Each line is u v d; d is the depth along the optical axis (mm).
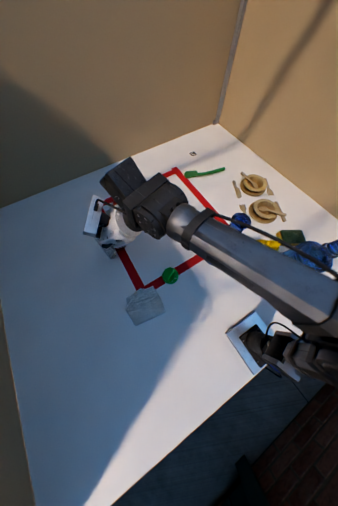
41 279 545
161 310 493
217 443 962
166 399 416
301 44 492
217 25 569
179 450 950
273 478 817
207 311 504
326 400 987
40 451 378
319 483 707
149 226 199
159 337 474
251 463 929
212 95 772
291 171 704
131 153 789
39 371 441
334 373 124
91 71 494
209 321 492
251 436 975
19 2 352
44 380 433
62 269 560
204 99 767
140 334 478
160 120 734
